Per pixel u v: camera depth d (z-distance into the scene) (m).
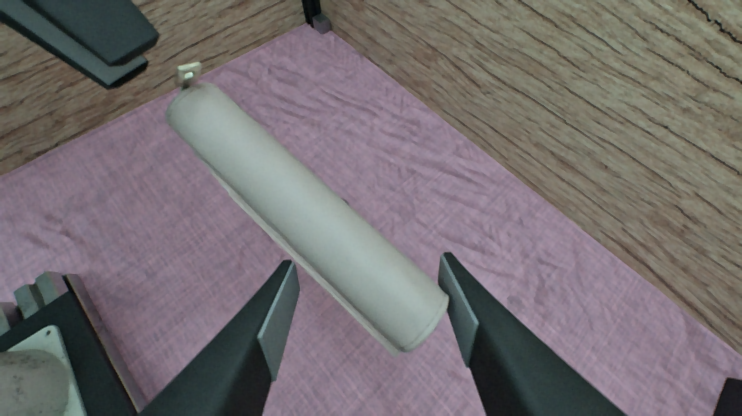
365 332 0.360
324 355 0.346
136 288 0.366
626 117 0.294
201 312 0.359
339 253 0.086
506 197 0.455
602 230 0.411
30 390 0.247
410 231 0.421
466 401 0.335
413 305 0.082
